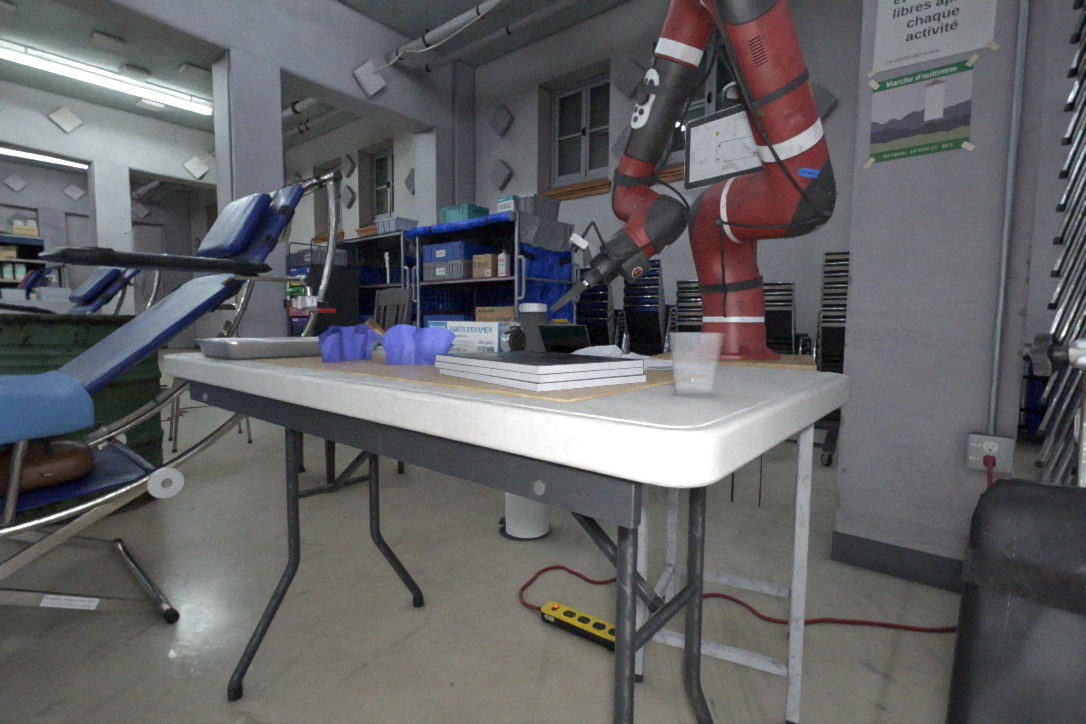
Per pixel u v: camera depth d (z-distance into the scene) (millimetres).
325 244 9565
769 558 1815
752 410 468
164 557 1778
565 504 479
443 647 1303
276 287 5169
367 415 618
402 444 634
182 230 13795
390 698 1125
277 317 5192
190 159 9141
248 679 1180
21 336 1965
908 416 1653
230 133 4827
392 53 5889
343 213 9122
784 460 3122
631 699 639
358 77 5651
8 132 7463
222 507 2254
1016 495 466
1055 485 454
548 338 1042
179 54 6629
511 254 5105
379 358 1001
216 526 2047
